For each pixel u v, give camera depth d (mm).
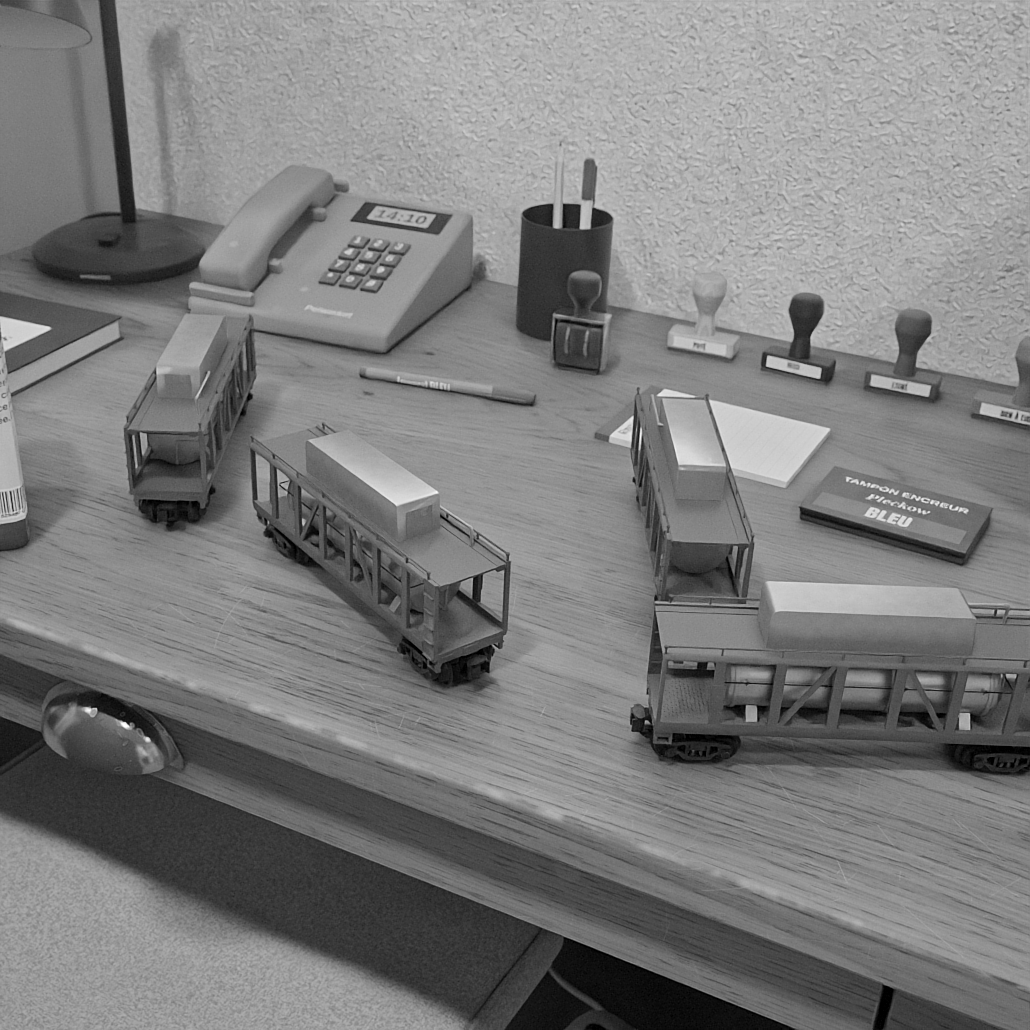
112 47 1267
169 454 879
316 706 711
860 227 1152
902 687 652
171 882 979
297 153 1369
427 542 730
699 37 1146
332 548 802
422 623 736
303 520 814
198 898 969
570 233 1137
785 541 889
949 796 670
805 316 1104
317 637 767
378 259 1211
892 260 1151
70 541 848
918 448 1024
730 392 1103
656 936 676
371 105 1310
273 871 996
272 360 1119
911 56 1079
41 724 803
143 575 817
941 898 609
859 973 603
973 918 599
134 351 1122
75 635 759
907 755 697
